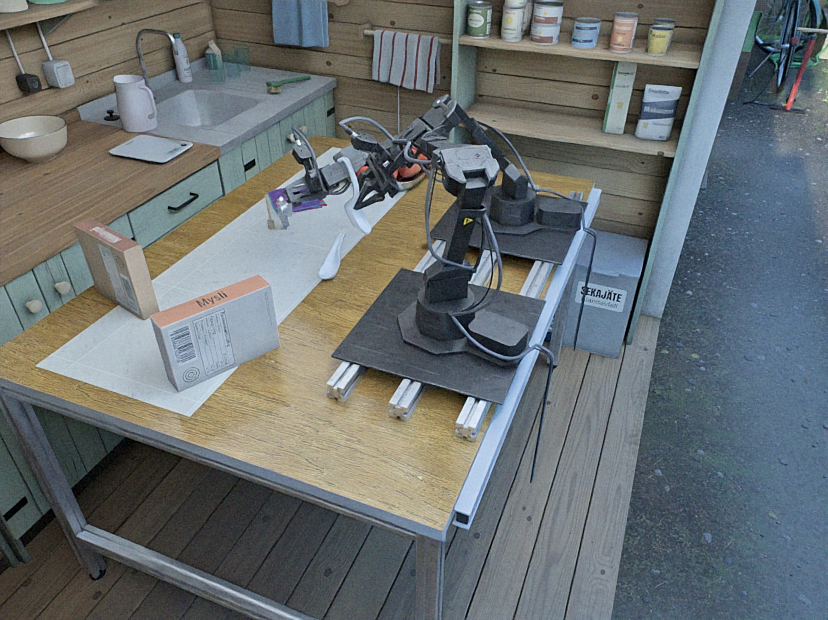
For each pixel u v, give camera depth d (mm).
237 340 1382
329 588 1868
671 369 2650
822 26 6566
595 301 2585
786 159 4382
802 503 2127
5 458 1748
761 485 2183
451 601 1839
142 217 2003
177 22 2767
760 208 3808
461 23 2329
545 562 1940
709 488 2170
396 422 1285
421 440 1247
